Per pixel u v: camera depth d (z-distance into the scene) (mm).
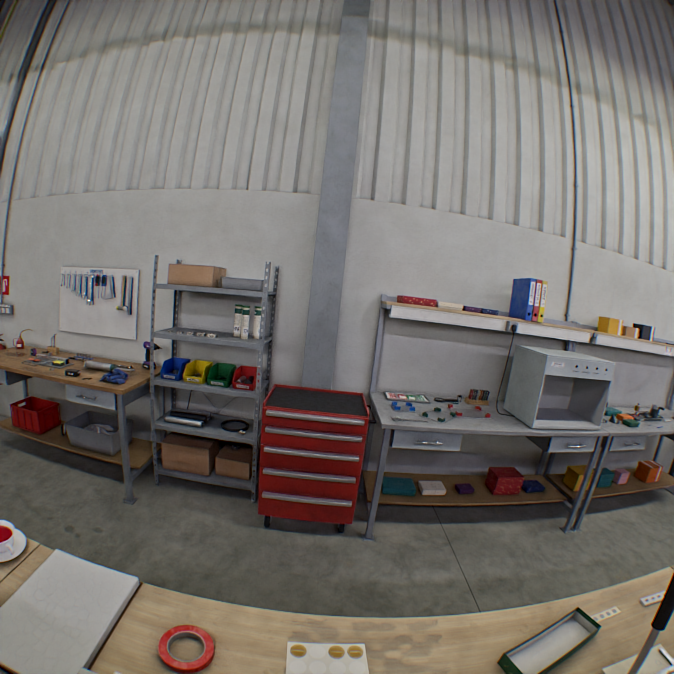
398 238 2569
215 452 2648
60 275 2641
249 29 2295
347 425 2009
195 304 2666
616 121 2339
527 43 2272
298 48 2348
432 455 2824
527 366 2210
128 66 2339
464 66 2353
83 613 499
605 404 2024
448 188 2500
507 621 624
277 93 2415
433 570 1858
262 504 2100
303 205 2543
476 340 2674
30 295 2671
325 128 2446
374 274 2613
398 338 2682
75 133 2442
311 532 2189
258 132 2456
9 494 1786
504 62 2309
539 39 2223
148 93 2418
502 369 2706
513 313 2486
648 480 2403
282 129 2485
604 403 2036
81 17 2207
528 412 2122
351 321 2668
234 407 2786
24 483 1972
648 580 639
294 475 2027
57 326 2712
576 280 2580
